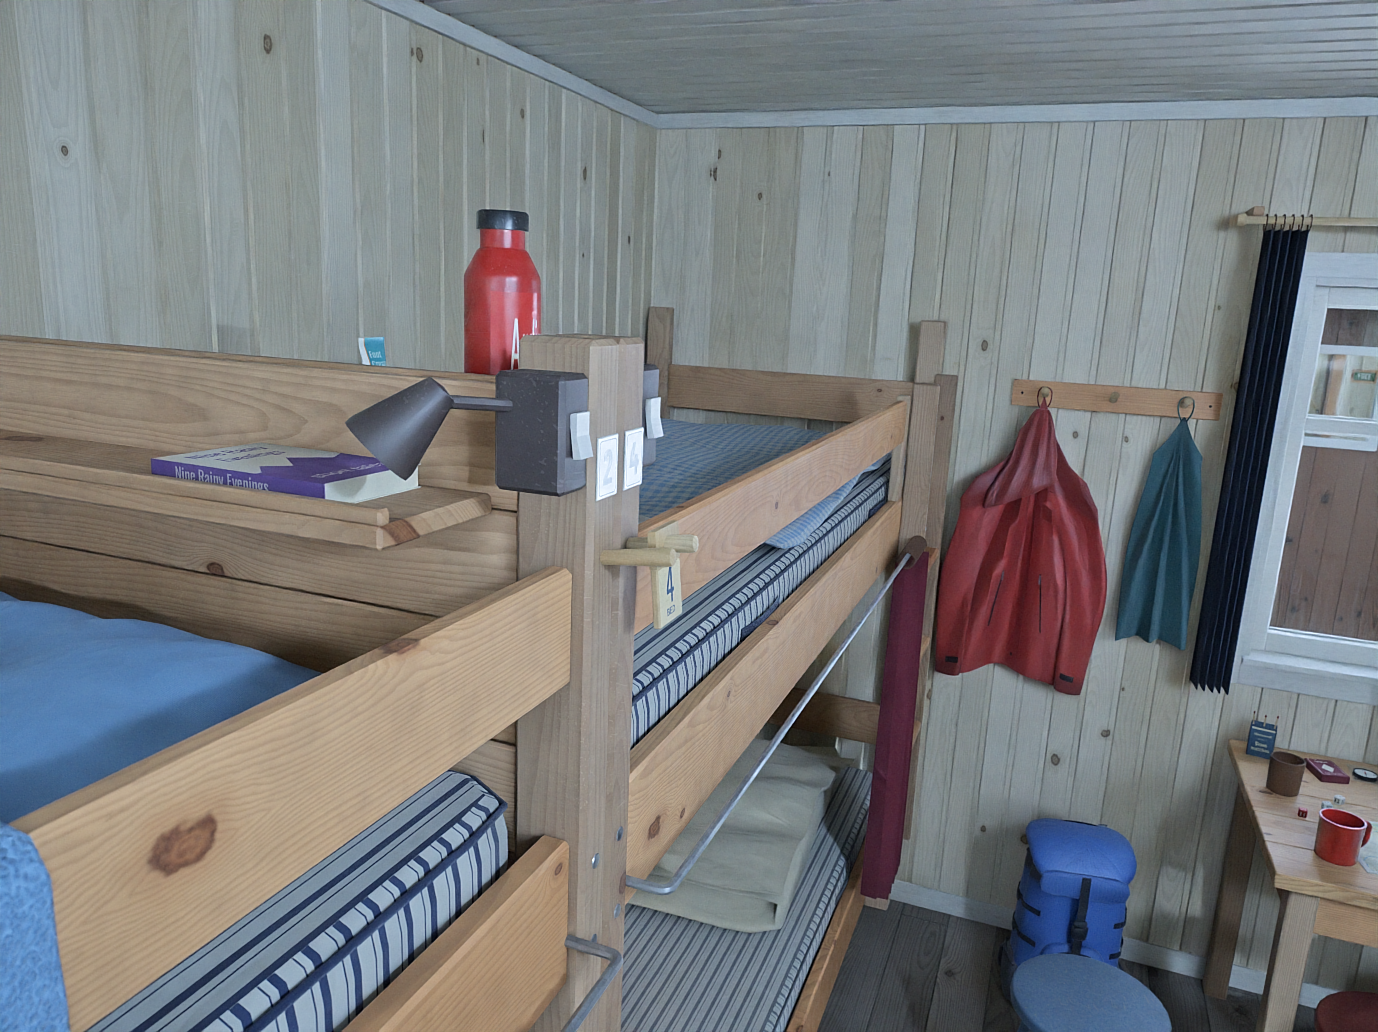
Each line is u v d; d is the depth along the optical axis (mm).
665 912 2245
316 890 669
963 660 2740
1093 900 2444
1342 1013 2021
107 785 419
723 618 1298
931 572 2757
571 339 749
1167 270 2499
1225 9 1694
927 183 2671
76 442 951
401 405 674
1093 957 2483
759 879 2200
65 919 394
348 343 1794
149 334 1407
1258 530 2526
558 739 818
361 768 559
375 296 1847
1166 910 2798
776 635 1399
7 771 587
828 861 2471
